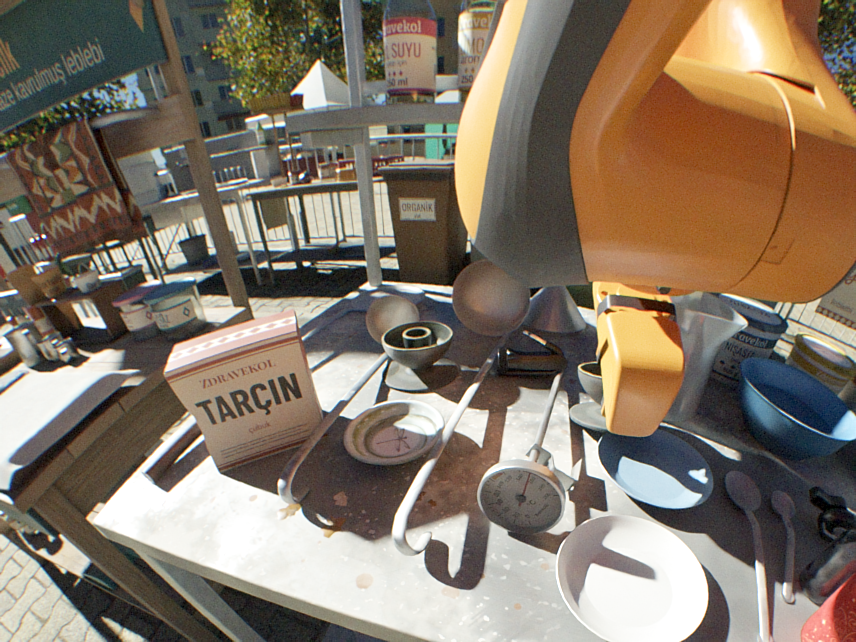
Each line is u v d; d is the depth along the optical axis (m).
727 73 0.073
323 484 0.342
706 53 0.089
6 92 0.272
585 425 0.385
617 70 0.051
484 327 0.528
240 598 1.121
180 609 0.829
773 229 0.102
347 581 0.291
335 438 0.377
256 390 0.298
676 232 0.108
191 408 0.277
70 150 0.327
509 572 0.308
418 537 0.318
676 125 0.079
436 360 0.419
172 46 0.281
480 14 0.215
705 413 0.464
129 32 0.246
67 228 0.443
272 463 0.353
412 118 0.295
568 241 0.112
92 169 0.357
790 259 0.113
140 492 0.322
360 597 0.285
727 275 0.127
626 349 0.245
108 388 0.484
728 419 0.465
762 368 0.451
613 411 0.278
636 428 0.293
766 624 0.298
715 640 0.292
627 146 0.080
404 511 0.285
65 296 0.555
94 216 0.424
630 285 0.225
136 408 0.582
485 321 0.531
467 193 0.109
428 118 0.294
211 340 0.269
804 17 0.067
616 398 0.266
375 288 0.590
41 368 0.593
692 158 0.086
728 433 0.446
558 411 0.428
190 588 0.427
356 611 0.279
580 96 0.059
